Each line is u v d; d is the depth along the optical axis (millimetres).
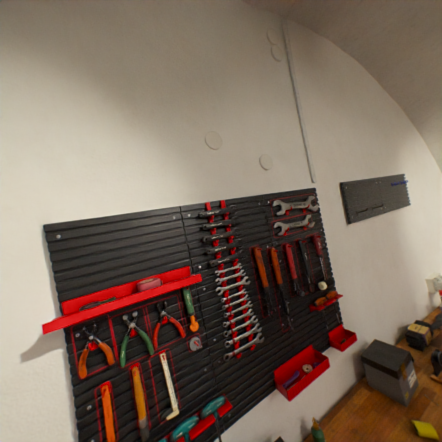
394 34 1385
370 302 1355
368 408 1029
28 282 571
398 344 1393
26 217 583
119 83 738
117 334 639
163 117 803
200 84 896
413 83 1657
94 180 671
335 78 1411
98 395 605
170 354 698
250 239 906
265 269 940
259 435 866
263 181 1014
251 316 879
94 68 706
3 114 589
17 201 579
